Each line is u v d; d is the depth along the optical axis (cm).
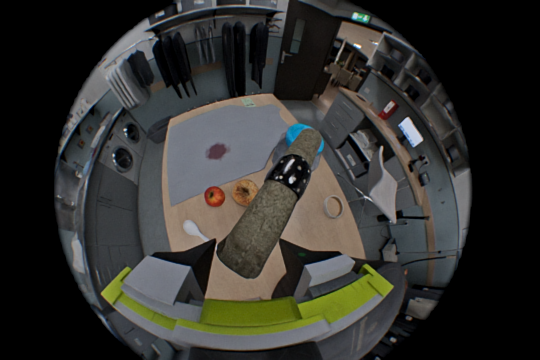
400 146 67.9
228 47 62.9
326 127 152.0
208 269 7.8
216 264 30.5
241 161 42.5
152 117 129.0
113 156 67.5
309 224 37.1
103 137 44.9
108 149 58.3
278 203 10.4
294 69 135.4
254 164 42.5
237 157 43.0
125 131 85.6
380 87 66.1
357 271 13.9
